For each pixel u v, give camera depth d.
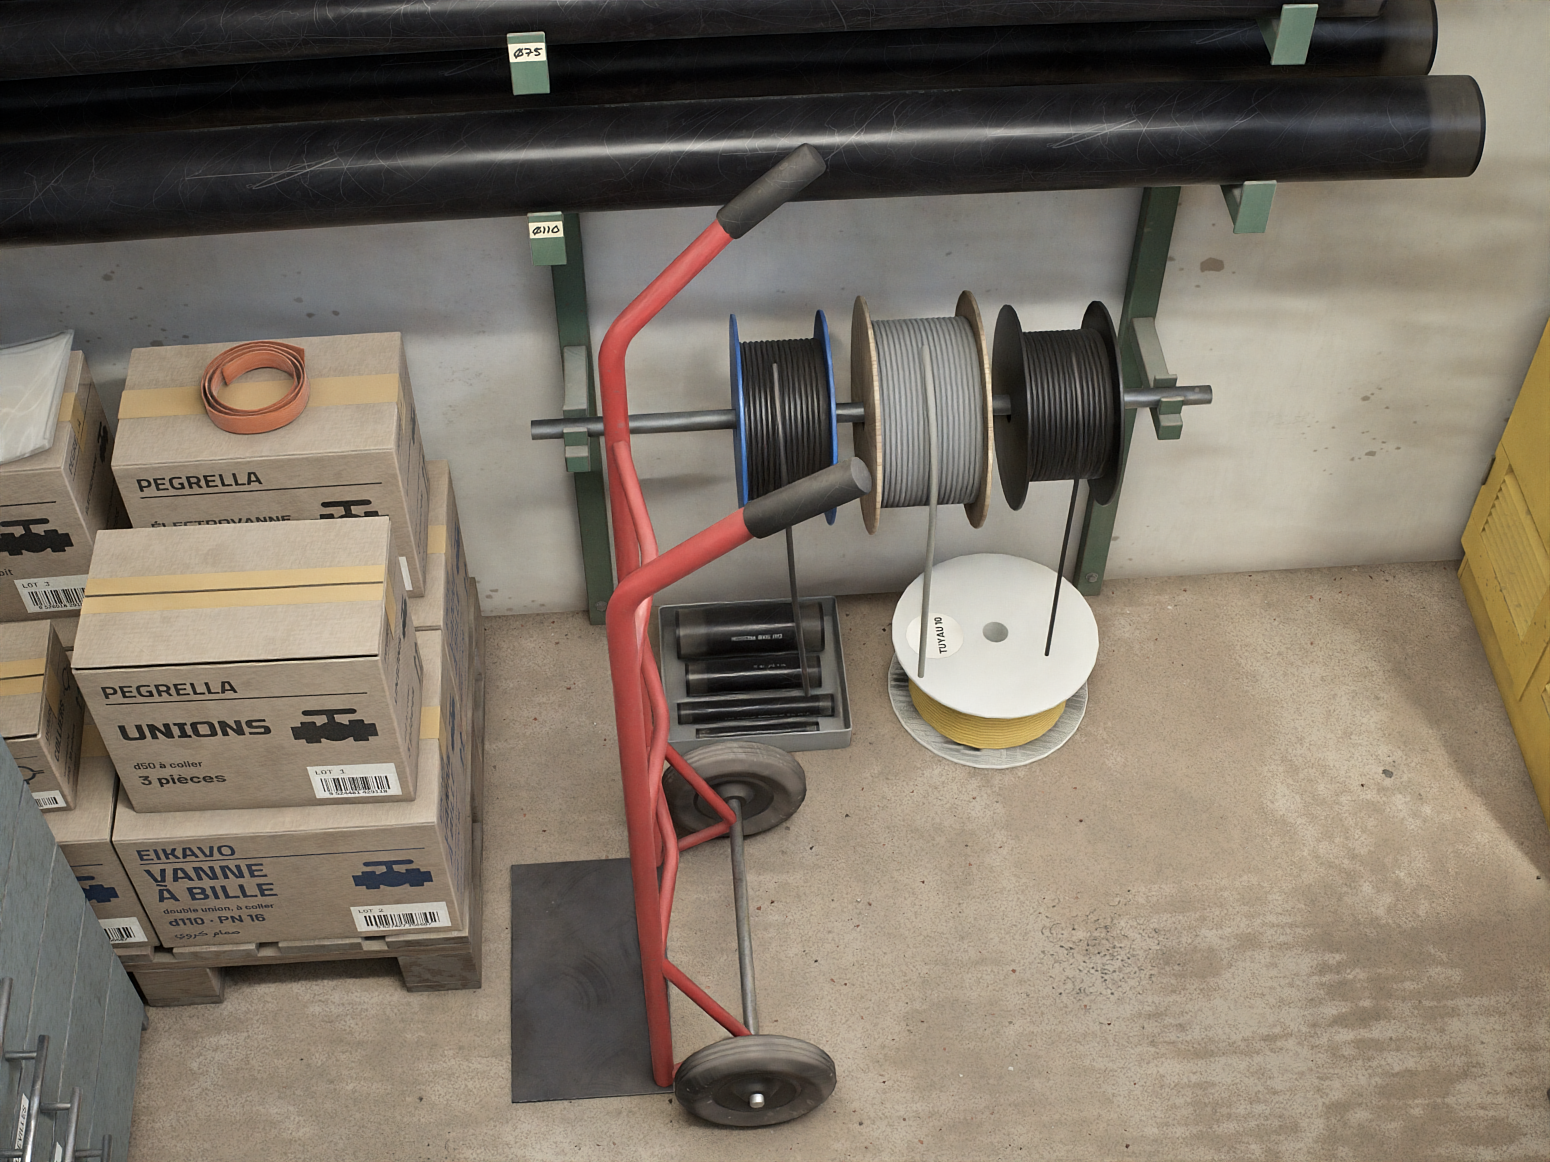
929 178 2.045
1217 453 2.893
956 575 2.939
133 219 2.000
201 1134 2.524
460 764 2.641
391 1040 2.611
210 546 2.232
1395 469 2.950
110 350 2.565
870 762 2.889
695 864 2.782
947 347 2.408
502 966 2.681
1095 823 2.825
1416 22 2.157
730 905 2.741
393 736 2.257
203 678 2.152
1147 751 2.902
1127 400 2.498
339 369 2.419
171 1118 2.538
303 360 2.411
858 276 2.572
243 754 2.268
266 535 2.242
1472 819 2.828
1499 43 2.346
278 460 2.339
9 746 2.239
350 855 2.390
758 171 2.023
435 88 2.114
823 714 2.921
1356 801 2.848
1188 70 2.169
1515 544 2.849
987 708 2.789
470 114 2.023
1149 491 2.948
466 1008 2.641
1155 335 2.600
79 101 2.088
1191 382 2.773
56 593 2.495
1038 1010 2.642
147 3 1.835
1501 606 2.902
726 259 2.532
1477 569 2.984
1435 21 2.158
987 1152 2.517
